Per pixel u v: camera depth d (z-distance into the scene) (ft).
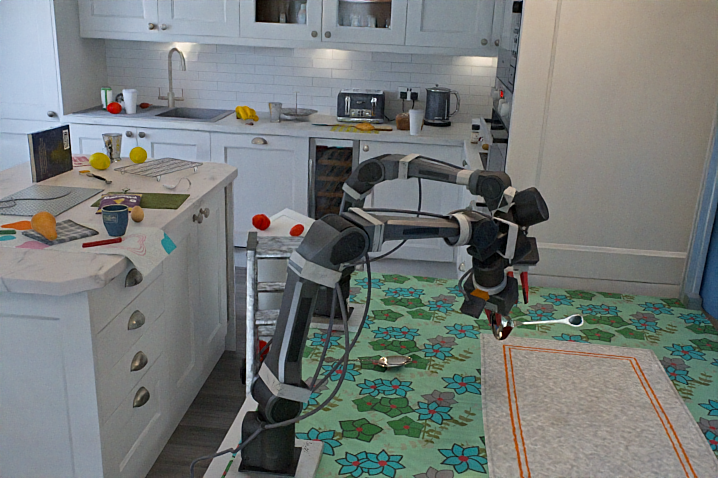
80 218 7.582
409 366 5.152
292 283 3.631
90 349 6.222
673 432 4.443
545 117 6.442
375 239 3.656
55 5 13.462
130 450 7.305
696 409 4.746
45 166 9.070
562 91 6.369
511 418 4.519
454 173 4.997
